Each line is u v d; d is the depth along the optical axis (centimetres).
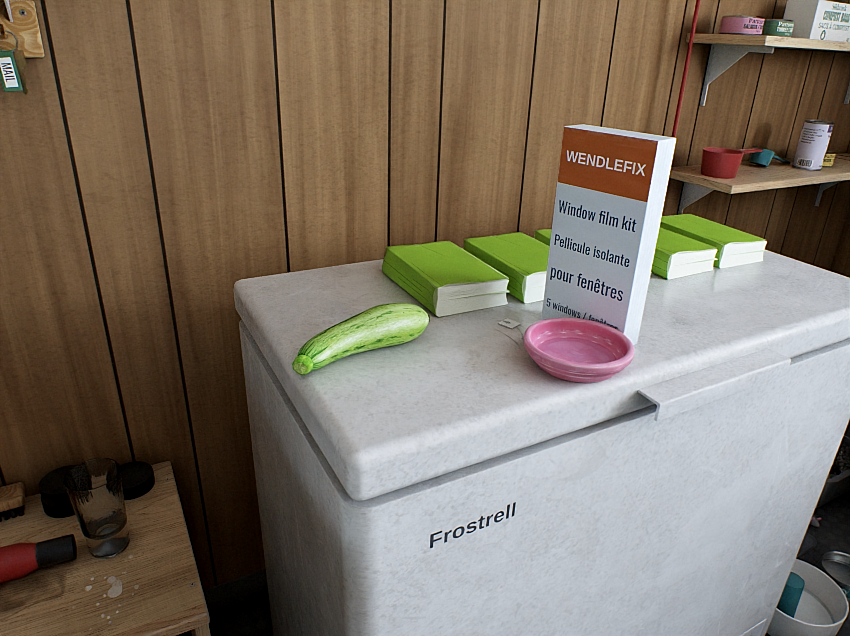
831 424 101.3
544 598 78.3
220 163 98.6
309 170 106.2
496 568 70.7
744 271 102.3
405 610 65.6
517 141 124.6
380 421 59.0
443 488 61.1
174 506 103.4
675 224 111.9
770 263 106.7
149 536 97.0
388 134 110.6
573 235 74.1
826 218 191.9
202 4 88.8
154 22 86.8
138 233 96.7
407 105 110.2
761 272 102.2
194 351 108.6
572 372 65.0
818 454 103.5
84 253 94.0
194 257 102.4
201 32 90.2
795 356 86.0
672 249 97.0
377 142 110.2
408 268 86.9
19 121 83.6
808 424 96.8
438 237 124.3
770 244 182.2
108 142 89.8
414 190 117.5
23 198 87.3
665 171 66.5
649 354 73.6
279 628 110.8
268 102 98.6
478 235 128.9
